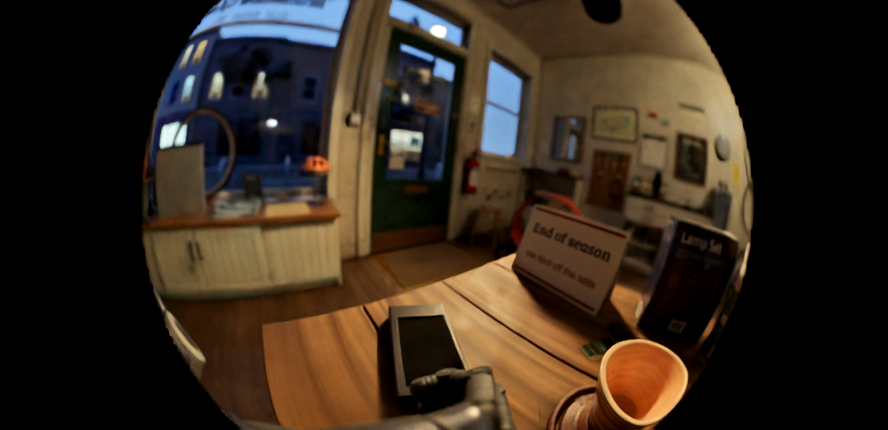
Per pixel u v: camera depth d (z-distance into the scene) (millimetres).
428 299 317
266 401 404
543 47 2606
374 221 1865
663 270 212
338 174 1565
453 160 2295
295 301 1078
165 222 481
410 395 139
